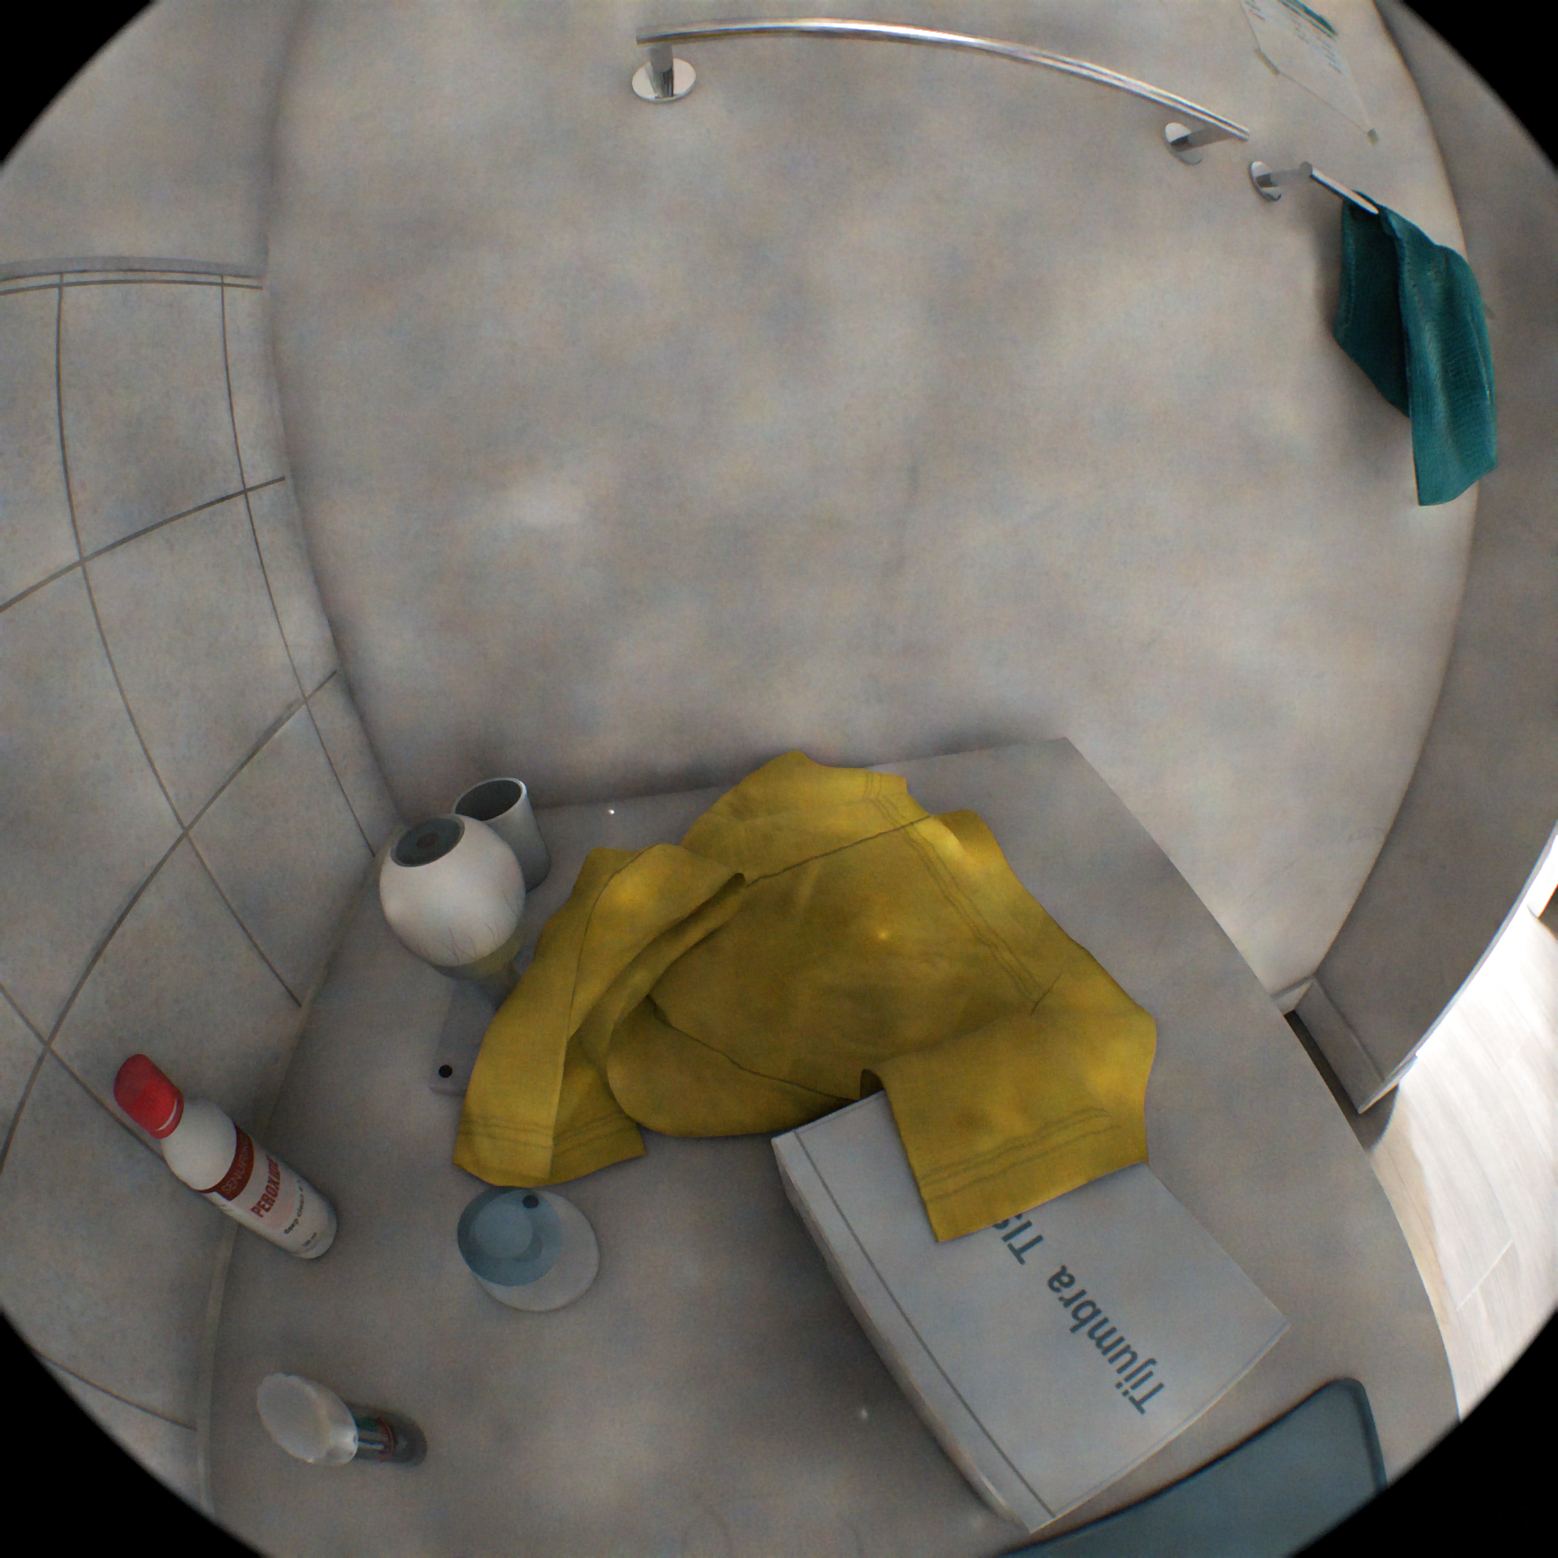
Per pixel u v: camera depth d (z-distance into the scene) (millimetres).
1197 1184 175
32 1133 61
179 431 204
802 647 450
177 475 210
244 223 203
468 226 276
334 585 383
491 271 296
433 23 166
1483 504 398
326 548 368
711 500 393
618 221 293
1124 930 309
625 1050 273
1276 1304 109
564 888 389
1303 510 420
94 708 161
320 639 373
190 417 211
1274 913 716
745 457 382
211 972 219
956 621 451
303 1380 73
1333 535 434
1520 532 339
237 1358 88
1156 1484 60
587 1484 92
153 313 151
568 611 419
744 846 374
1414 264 213
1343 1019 754
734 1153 231
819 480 393
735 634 440
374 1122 233
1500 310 216
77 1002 119
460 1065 262
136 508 181
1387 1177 502
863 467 391
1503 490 351
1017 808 416
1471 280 181
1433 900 573
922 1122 179
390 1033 285
